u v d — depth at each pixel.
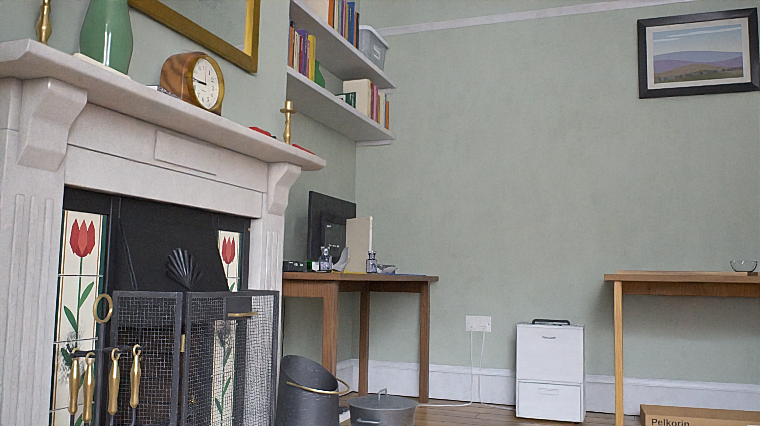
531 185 3.773
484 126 3.907
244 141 1.957
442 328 3.870
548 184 3.739
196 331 2.032
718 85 3.445
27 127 1.330
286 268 2.636
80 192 1.550
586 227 3.642
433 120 4.024
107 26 1.490
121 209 1.677
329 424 2.050
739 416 3.181
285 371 2.179
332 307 2.537
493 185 3.851
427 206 3.981
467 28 4.008
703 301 3.395
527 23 3.879
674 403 3.374
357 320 4.065
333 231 3.290
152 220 1.782
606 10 3.723
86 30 1.488
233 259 2.174
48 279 1.404
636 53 3.642
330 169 3.817
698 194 3.456
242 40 2.253
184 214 1.920
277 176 2.275
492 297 3.786
